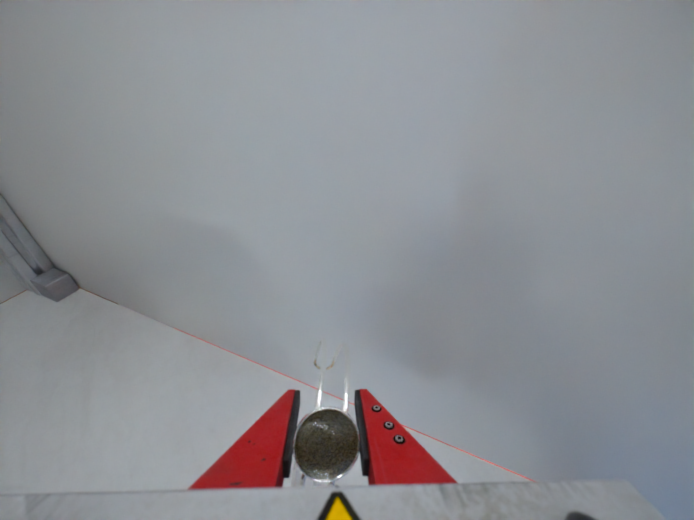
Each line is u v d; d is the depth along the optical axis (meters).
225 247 0.283
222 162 0.225
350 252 0.226
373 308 0.251
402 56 0.143
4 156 0.351
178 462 0.307
